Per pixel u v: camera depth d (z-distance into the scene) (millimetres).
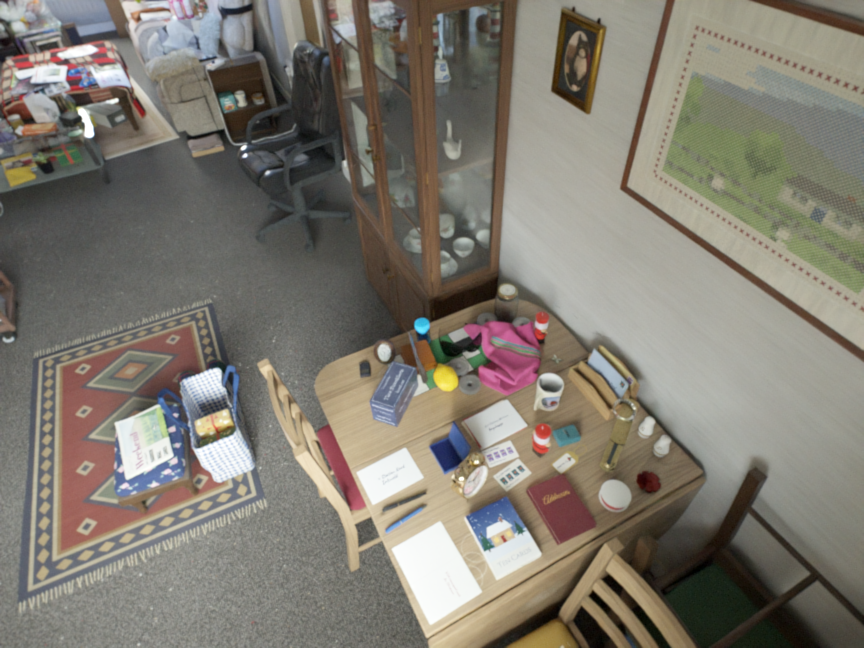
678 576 1535
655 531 1679
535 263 2045
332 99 3029
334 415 1723
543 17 1514
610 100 1399
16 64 4611
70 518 2285
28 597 2071
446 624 1299
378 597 2039
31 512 2309
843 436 1146
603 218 1594
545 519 1453
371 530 2217
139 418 2313
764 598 1467
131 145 4542
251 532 2226
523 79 1700
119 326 3074
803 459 1260
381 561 2130
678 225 1328
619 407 1659
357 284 3263
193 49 4630
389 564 2121
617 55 1325
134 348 2947
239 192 4005
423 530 1457
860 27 845
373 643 1933
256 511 2288
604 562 1284
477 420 1686
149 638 1965
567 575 1486
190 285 3301
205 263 3443
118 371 2837
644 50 1248
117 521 2270
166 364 2861
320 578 2093
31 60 4668
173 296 3236
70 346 2973
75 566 2146
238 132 4556
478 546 1423
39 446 2534
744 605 1549
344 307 3129
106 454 2494
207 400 2559
